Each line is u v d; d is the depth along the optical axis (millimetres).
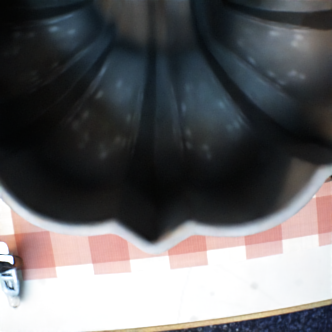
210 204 226
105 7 232
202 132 286
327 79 265
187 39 248
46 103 280
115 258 298
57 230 196
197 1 215
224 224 199
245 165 266
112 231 196
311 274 301
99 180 261
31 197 205
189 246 297
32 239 296
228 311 302
